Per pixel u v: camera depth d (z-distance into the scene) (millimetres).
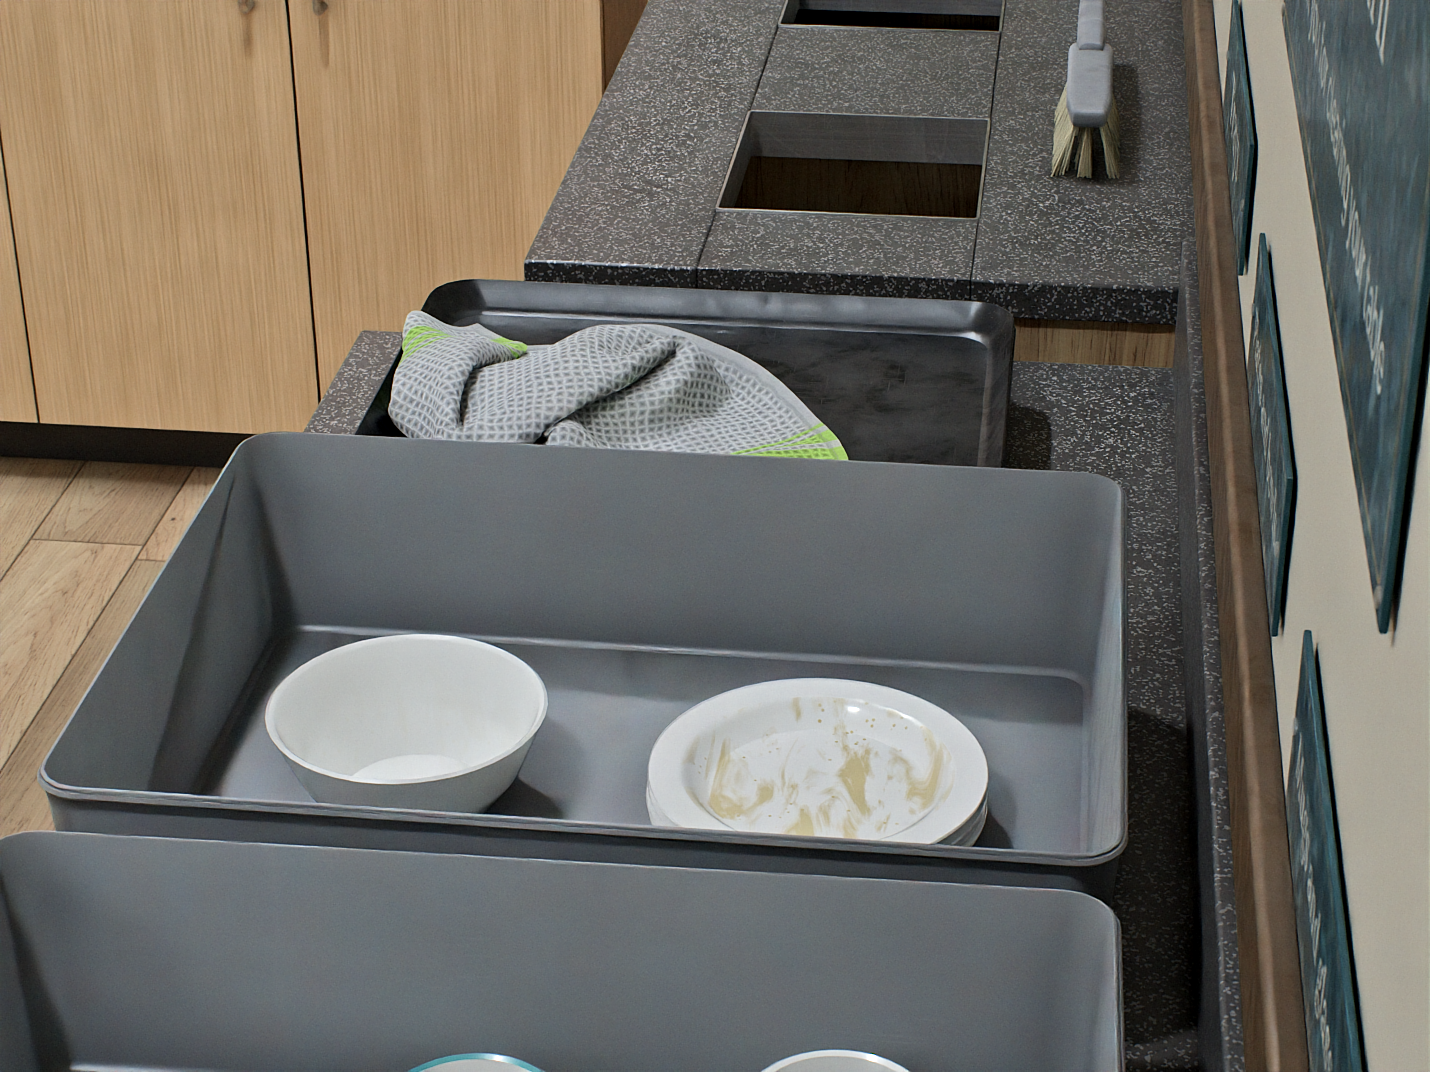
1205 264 1768
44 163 3588
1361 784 931
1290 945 1105
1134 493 1850
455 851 1307
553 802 1530
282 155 3541
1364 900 906
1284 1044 1050
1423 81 826
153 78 3513
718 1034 1290
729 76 2432
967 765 1487
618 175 2226
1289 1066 1039
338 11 3441
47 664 3415
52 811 1338
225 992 1310
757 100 2377
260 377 3695
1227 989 1225
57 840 1286
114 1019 1323
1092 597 1617
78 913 1301
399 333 2084
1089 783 1535
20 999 1307
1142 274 2044
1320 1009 968
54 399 3750
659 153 2269
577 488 1636
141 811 1318
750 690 1555
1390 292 879
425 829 1302
